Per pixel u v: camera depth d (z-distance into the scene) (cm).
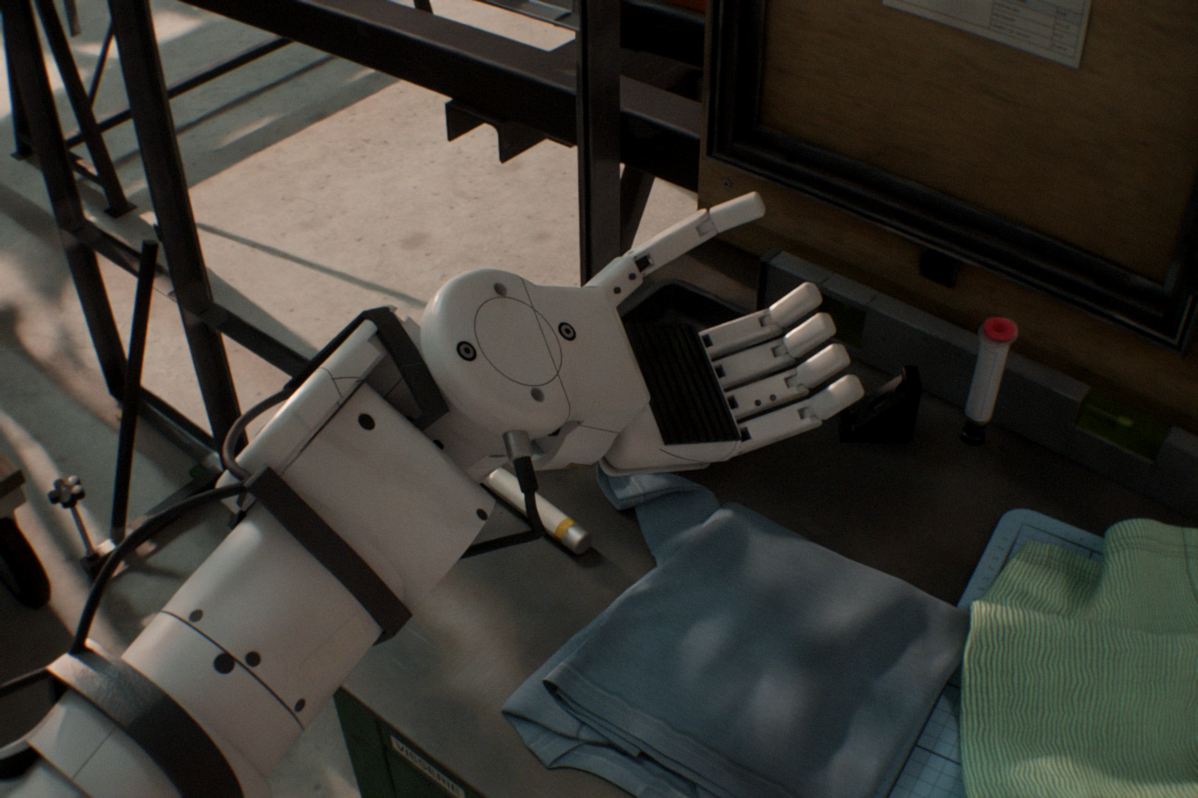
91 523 202.3
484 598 75.8
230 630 45.7
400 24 126.7
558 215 273.1
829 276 92.6
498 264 258.8
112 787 41.6
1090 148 78.0
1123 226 79.3
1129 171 76.8
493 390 52.8
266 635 46.0
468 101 123.9
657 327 67.8
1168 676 65.5
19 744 43.4
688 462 66.9
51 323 246.3
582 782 65.8
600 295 60.0
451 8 365.3
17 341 241.9
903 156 88.5
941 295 92.9
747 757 66.0
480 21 357.0
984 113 82.1
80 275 209.3
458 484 51.7
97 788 41.5
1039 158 81.0
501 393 53.0
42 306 251.1
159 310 248.8
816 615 73.0
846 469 84.1
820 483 83.1
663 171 111.4
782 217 99.4
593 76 102.7
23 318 248.0
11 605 188.1
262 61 340.3
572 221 271.2
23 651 180.9
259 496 47.4
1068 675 66.7
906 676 68.5
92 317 215.3
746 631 72.2
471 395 52.4
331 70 333.7
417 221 272.2
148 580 192.7
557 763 66.6
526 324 55.9
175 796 42.3
